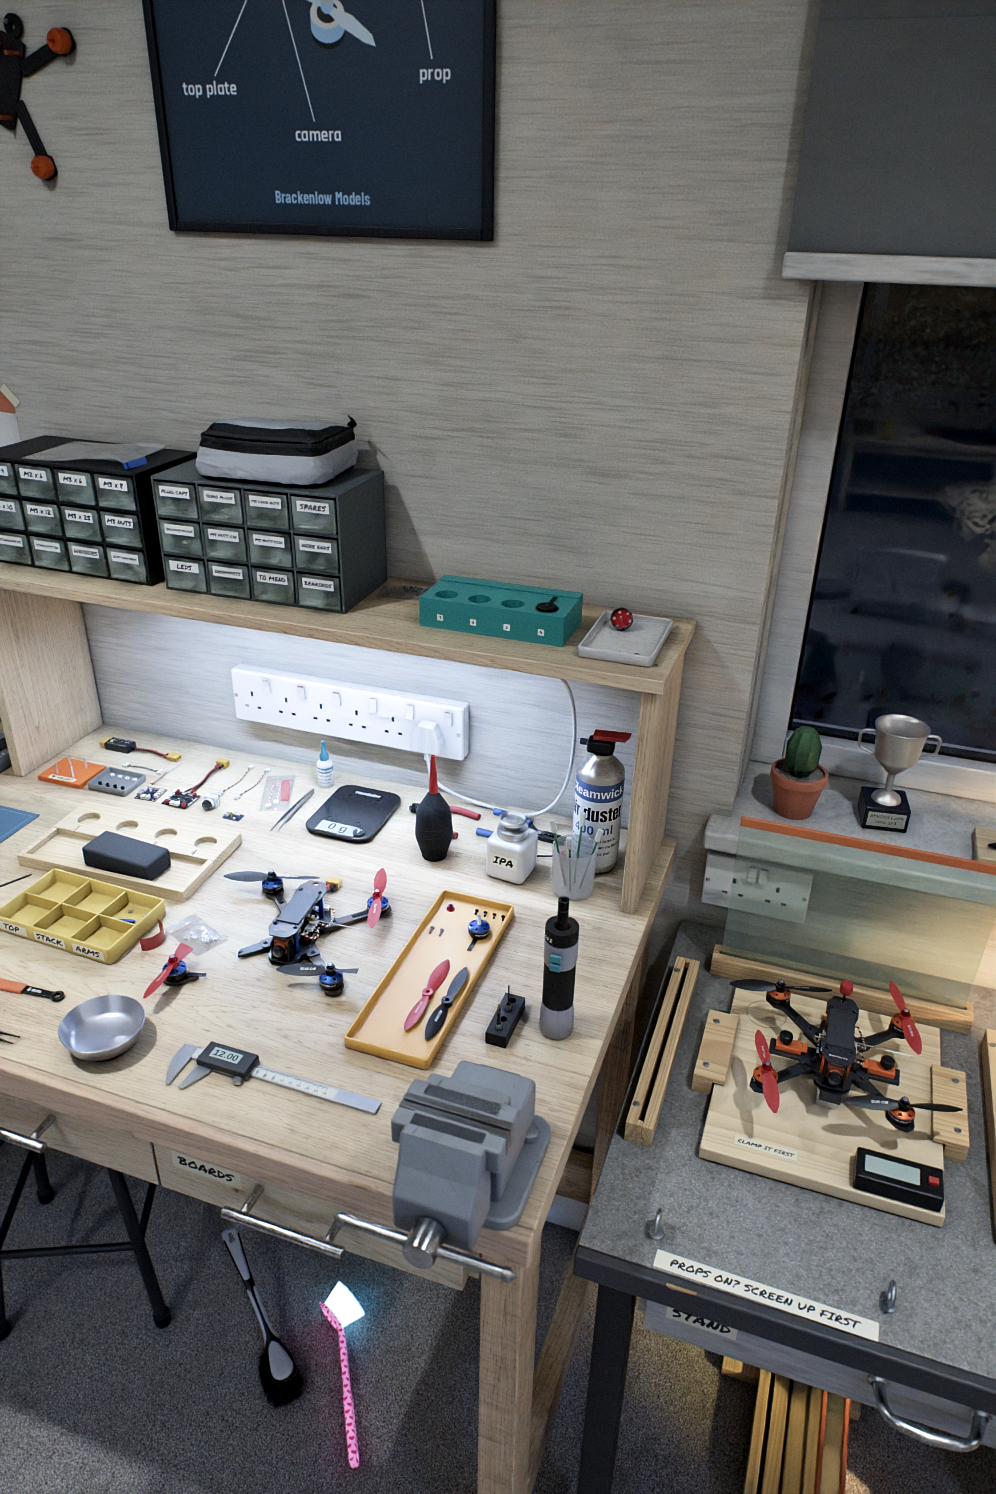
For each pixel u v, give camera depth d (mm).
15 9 1290
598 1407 1264
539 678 1464
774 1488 1537
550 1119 1049
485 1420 1178
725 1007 1399
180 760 1687
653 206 1148
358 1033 1146
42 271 1442
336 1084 1086
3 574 1455
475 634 1286
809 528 1416
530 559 1387
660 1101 1215
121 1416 1649
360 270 1290
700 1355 1750
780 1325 1012
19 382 1538
